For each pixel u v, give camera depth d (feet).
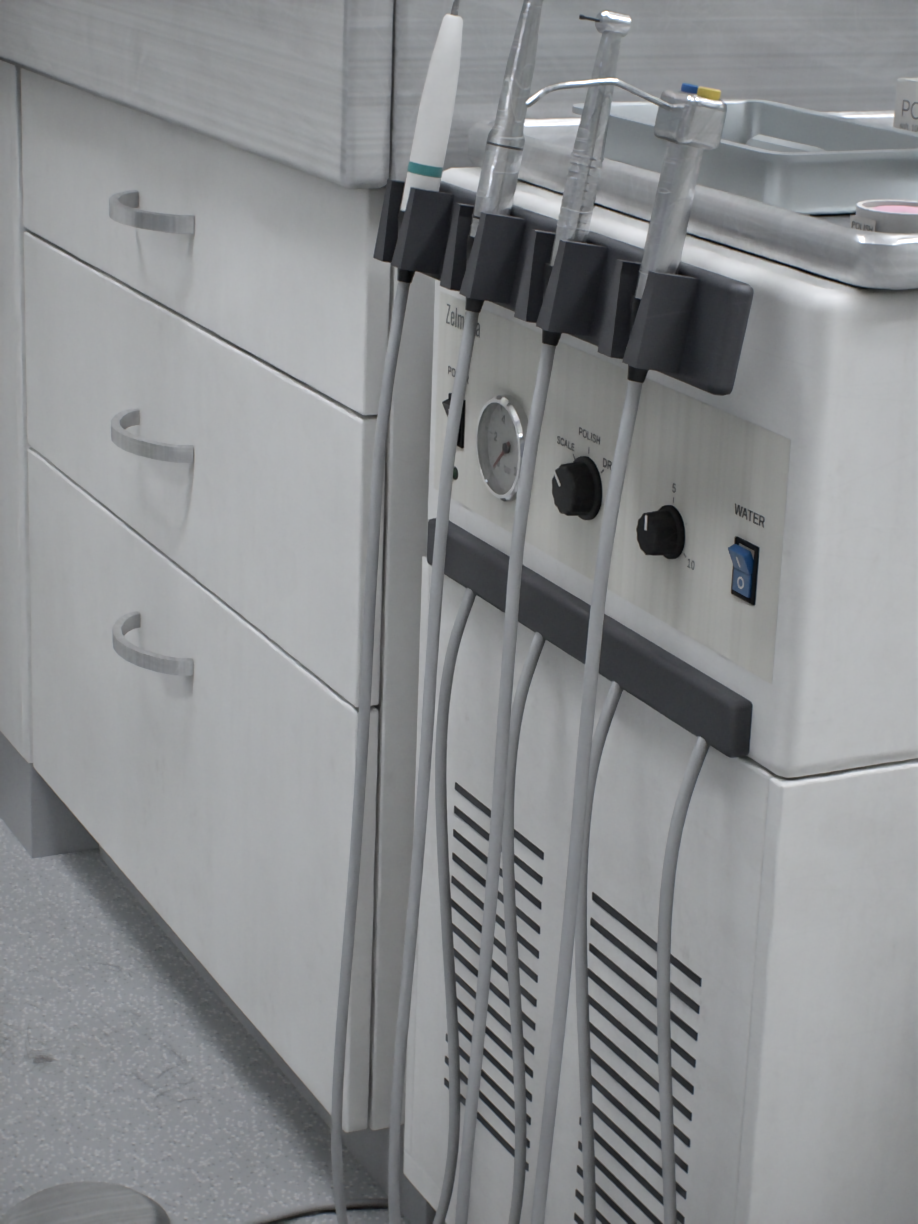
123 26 6.199
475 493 5.007
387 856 5.697
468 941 5.259
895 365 3.953
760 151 4.420
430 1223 6.061
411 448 5.420
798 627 4.027
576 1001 4.655
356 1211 6.184
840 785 4.153
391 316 5.323
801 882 4.177
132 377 6.698
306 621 5.761
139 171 6.474
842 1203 4.433
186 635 6.523
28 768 8.065
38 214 7.310
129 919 7.731
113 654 7.104
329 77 5.099
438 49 4.679
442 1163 5.509
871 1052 4.358
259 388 5.873
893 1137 4.441
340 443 5.473
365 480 5.400
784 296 3.944
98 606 7.185
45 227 7.262
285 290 5.666
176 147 6.207
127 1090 6.718
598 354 4.498
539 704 4.853
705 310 3.944
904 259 3.862
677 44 5.326
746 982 4.265
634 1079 4.664
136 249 6.559
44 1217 5.834
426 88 4.698
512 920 4.882
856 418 3.950
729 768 4.241
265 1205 6.196
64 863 8.115
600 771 4.658
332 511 5.554
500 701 4.466
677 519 4.289
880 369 3.942
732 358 3.914
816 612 4.027
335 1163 5.346
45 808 8.109
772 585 4.058
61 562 7.470
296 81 5.254
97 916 7.744
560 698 4.772
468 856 5.220
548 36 5.189
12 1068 6.811
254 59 5.451
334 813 5.730
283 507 5.816
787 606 4.029
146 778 6.952
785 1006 4.242
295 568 5.788
